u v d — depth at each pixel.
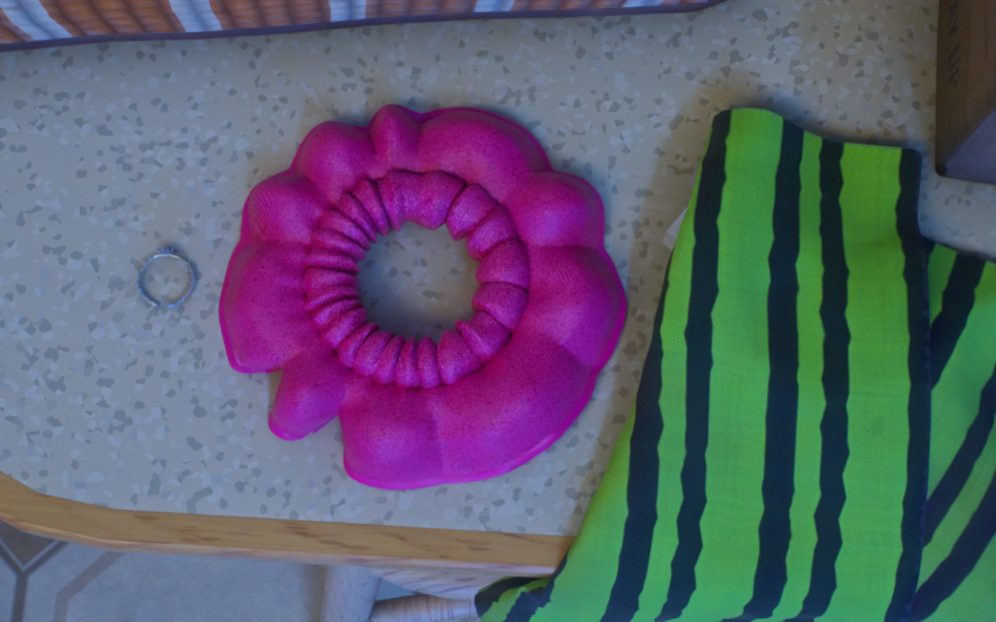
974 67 0.481
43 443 0.498
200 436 0.499
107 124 0.520
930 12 0.536
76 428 0.499
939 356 0.489
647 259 0.515
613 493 0.485
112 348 0.504
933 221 0.521
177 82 0.523
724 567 0.492
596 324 0.495
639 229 0.517
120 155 0.518
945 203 0.522
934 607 0.498
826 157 0.514
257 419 0.501
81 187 0.515
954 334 0.493
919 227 0.520
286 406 0.483
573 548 0.489
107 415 0.500
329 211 0.494
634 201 0.519
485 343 0.485
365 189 0.494
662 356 0.483
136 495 0.495
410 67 0.527
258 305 0.488
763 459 0.489
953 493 0.491
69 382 0.502
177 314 0.507
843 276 0.493
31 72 0.523
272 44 0.527
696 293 0.484
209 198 0.516
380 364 0.483
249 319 0.489
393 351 0.482
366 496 0.497
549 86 0.527
